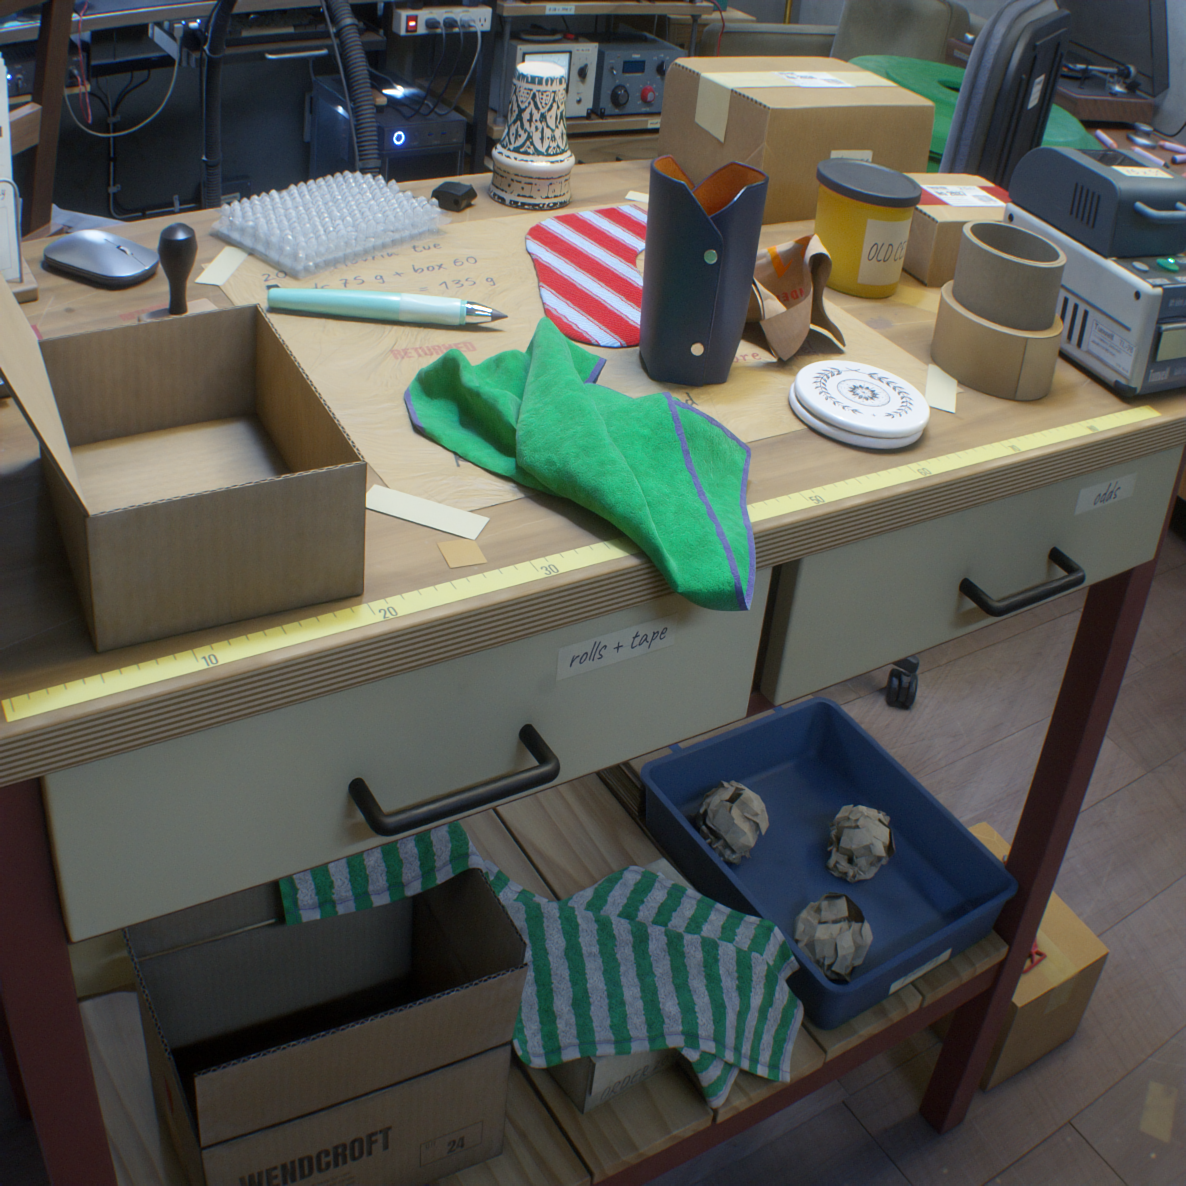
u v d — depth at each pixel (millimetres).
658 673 844
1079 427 1004
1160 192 1053
